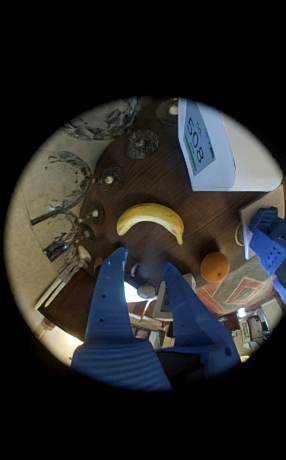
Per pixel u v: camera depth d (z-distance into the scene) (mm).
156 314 182
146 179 137
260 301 1432
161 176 128
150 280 290
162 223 152
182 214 158
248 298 1425
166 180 130
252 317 2680
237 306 1801
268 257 54
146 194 154
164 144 89
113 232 223
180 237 171
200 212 146
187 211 152
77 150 68
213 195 120
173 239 192
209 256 159
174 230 157
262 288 1067
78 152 73
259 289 1116
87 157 100
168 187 137
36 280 139
